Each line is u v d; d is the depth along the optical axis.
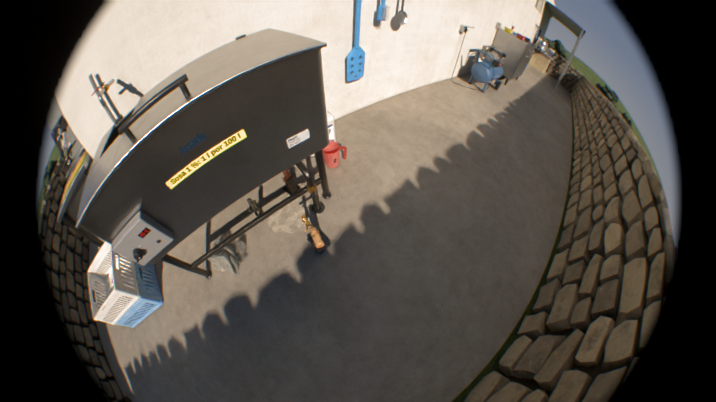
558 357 0.335
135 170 0.294
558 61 3.656
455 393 0.627
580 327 0.363
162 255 0.523
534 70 3.810
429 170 1.338
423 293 0.937
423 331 0.835
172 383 0.457
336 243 1.065
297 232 1.086
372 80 1.476
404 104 1.731
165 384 0.423
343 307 0.897
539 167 1.456
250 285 0.917
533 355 0.488
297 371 0.708
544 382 0.291
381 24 1.060
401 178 1.293
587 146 1.297
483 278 0.967
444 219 1.154
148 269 0.780
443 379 0.685
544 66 3.738
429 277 0.980
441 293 0.935
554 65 3.933
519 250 1.046
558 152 1.642
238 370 0.658
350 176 1.287
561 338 0.432
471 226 1.133
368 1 0.853
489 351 0.739
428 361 0.748
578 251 0.723
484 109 1.842
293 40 0.482
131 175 0.288
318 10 0.765
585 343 0.248
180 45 0.452
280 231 1.084
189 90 0.351
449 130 1.578
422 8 1.073
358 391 0.668
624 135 0.500
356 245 1.063
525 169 1.420
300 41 0.471
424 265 1.014
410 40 1.324
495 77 1.913
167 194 0.424
